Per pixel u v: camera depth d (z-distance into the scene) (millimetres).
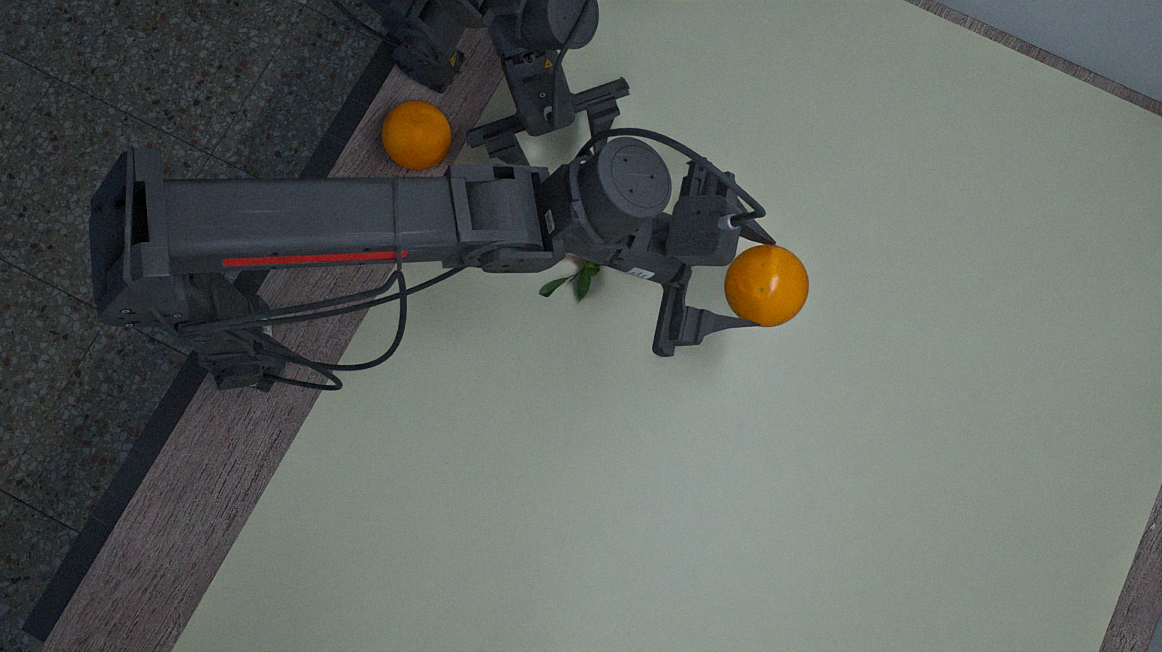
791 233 1009
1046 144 1033
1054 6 989
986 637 922
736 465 956
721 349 982
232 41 1983
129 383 1827
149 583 930
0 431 1806
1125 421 968
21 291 1865
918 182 1022
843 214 1014
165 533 940
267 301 991
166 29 1987
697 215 652
